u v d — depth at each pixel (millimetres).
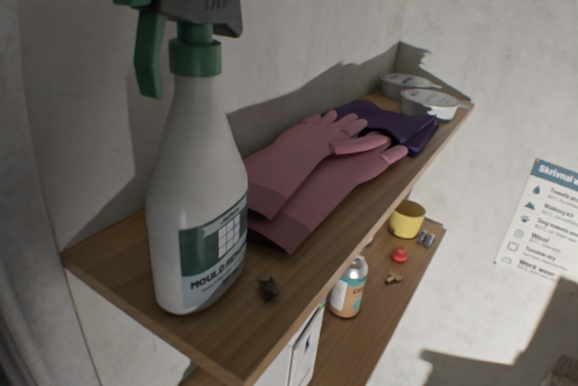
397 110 826
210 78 252
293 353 511
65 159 337
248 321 315
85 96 333
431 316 1261
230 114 512
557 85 832
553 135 880
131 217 419
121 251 372
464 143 1001
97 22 317
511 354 1155
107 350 460
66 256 357
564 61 802
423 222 1115
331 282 373
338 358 704
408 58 992
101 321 437
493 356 1193
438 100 791
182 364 618
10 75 250
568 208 918
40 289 332
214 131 264
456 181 1049
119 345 476
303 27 592
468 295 1161
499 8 837
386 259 957
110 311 445
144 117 397
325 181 485
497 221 1032
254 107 552
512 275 1065
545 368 1105
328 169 520
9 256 298
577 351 1025
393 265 940
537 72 847
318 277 366
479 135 974
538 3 782
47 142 316
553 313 1035
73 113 329
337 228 436
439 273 1185
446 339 1264
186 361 626
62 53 300
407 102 791
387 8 850
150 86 220
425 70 982
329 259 389
